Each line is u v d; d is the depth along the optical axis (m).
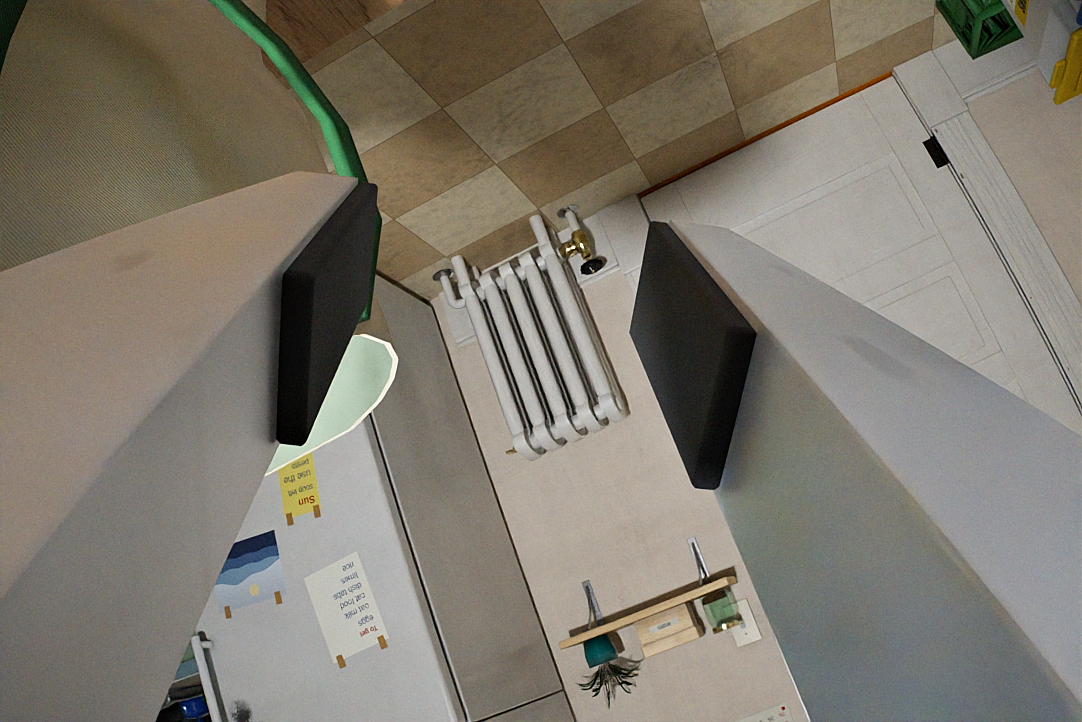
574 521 2.445
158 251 0.051
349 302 0.073
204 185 0.355
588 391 2.387
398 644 1.805
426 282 2.629
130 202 0.318
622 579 2.365
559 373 2.476
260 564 1.956
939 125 2.320
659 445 2.412
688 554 2.322
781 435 0.051
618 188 2.513
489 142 2.091
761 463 0.054
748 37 2.045
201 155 0.360
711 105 2.272
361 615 1.846
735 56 2.101
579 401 2.325
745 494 0.056
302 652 1.875
